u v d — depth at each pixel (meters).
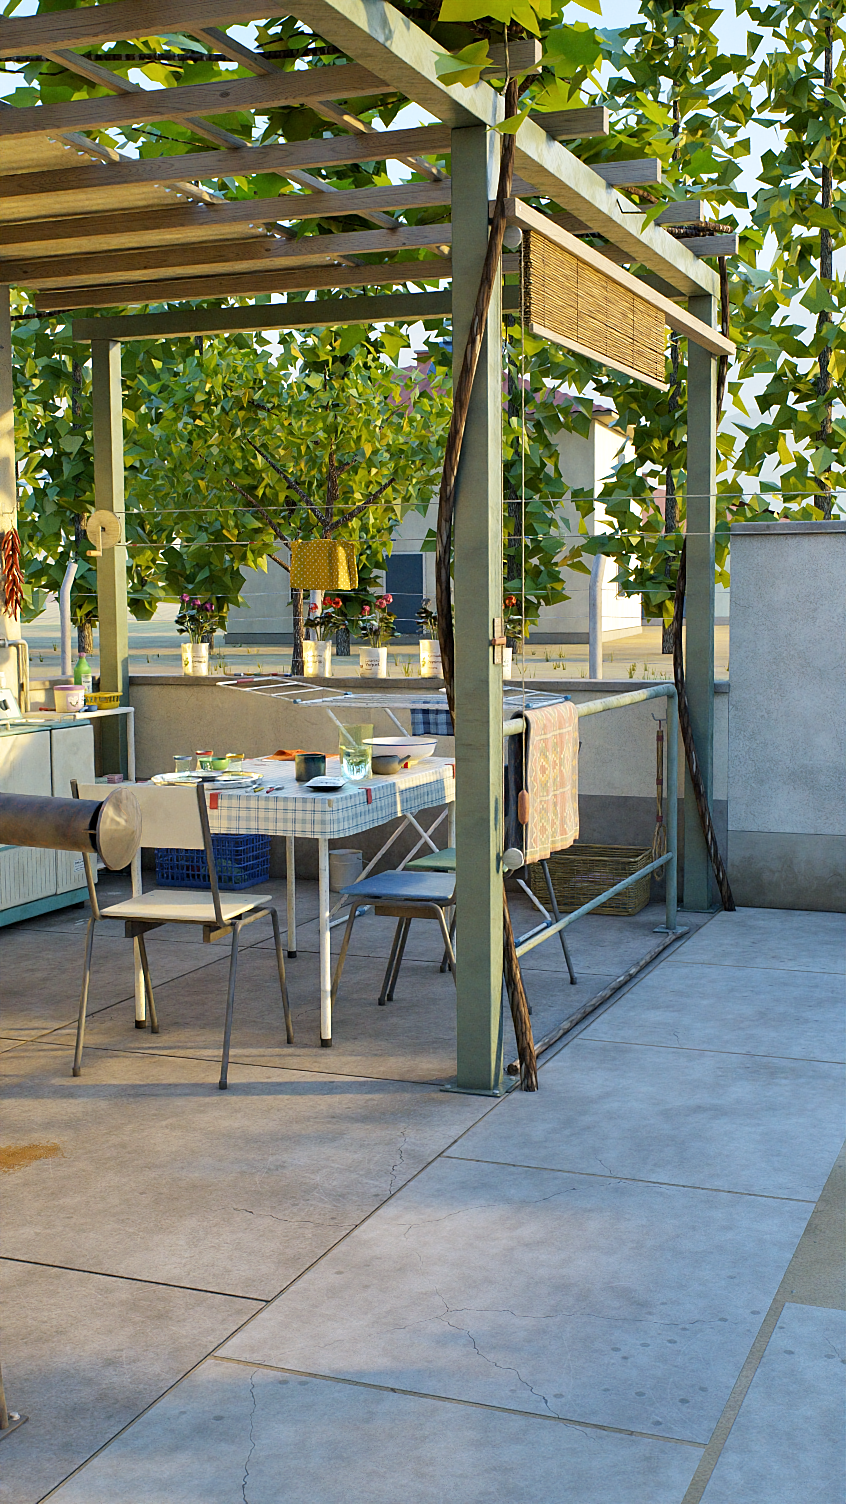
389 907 5.029
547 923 6.680
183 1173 3.893
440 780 5.594
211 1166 3.939
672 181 6.411
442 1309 3.139
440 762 5.795
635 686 7.150
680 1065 4.733
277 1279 3.288
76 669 7.722
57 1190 3.789
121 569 7.932
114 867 2.319
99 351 7.800
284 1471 2.567
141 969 5.176
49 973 5.954
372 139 4.945
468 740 4.427
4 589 7.418
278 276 7.118
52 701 7.786
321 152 5.008
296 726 7.779
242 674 7.899
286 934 6.598
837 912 6.945
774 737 6.974
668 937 6.342
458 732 4.436
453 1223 3.565
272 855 7.889
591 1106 4.364
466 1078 4.523
